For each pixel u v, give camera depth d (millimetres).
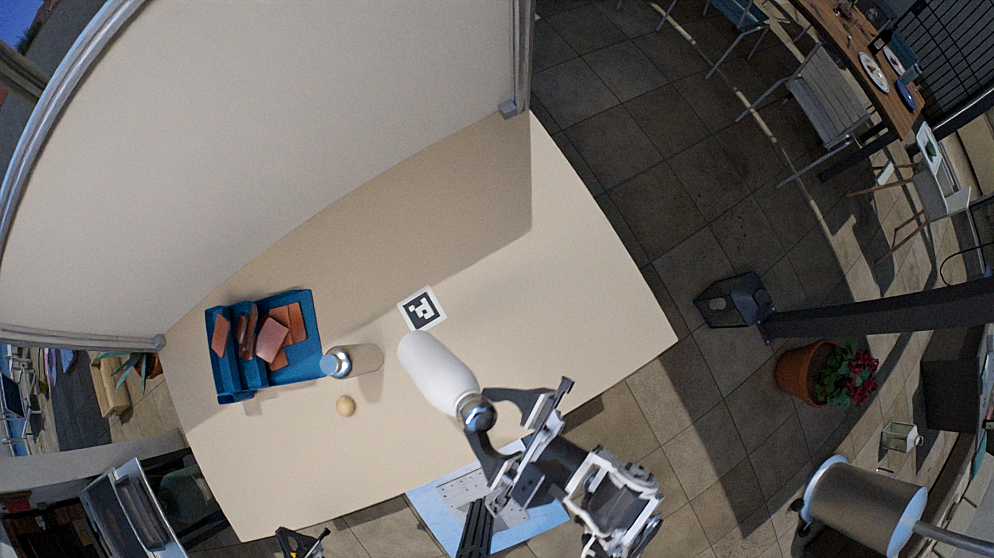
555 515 991
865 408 1370
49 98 133
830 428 1378
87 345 522
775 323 1401
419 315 851
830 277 1537
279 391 828
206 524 1395
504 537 982
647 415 1478
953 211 793
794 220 1605
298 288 874
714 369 1497
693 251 1599
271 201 739
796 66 1805
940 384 1117
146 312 709
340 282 873
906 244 1533
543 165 905
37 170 186
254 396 797
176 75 319
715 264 1584
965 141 1521
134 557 580
